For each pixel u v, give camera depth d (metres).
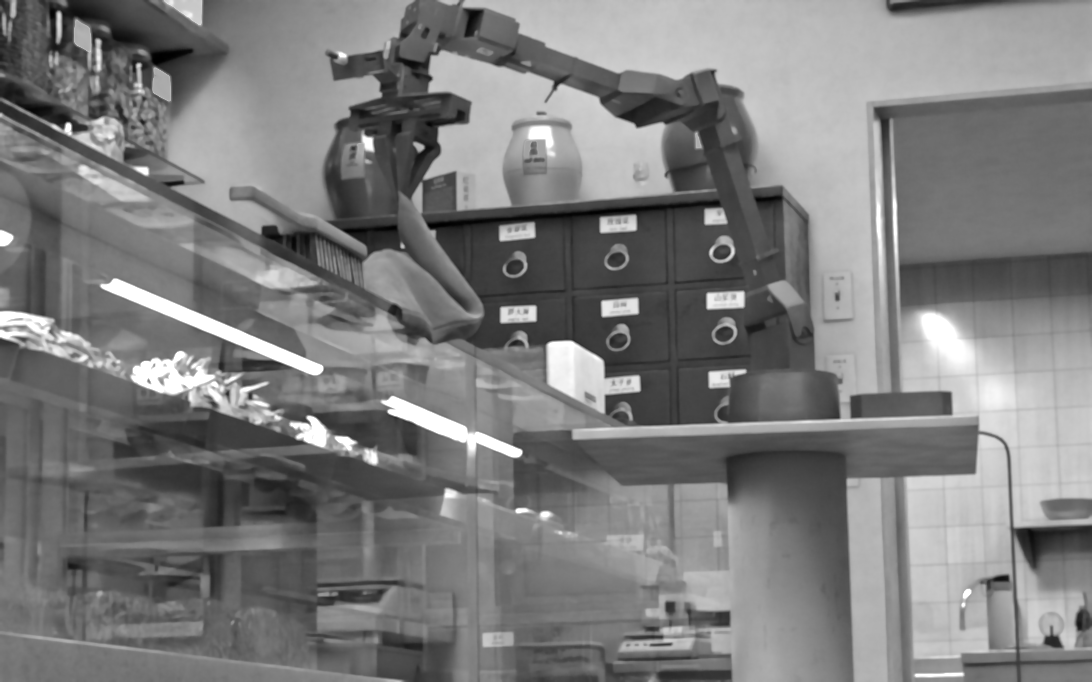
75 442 2.288
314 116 6.764
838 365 6.269
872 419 2.816
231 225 6.778
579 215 6.198
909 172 9.264
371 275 2.810
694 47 6.507
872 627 6.150
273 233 6.386
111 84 6.407
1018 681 2.956
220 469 2.483
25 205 2.279
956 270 10.800
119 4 6.418
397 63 2.898
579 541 3.463
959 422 2.801
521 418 3.570
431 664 5.919
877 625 6.148
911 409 2.985
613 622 5.815
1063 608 10.458
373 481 2.730
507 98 6.623
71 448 2.350
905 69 6.349
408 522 3.020
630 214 6.163
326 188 6.475
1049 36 6.264
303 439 2.799
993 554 10.569
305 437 2.740
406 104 2.902
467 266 6.256
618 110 3.047
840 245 6.322
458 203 6.401
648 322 6.107
